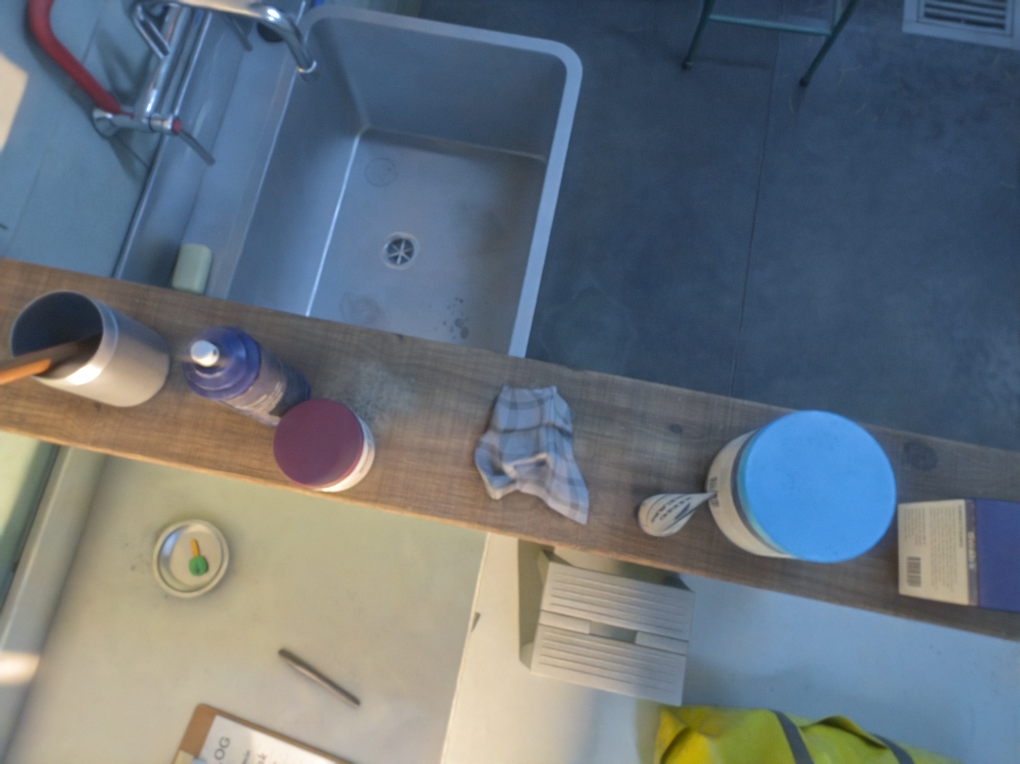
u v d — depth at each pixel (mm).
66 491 973
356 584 1006
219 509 1033
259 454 715
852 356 2000
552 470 684
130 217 1028
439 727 961
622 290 2055
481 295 1458
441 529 1022
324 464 644
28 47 791
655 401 723
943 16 2273
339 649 985
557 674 1593
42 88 822
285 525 1026
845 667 1813
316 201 1402
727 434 714
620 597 1631
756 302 2041
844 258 2070
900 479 702
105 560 1018
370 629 991
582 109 2196
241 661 983
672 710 1761
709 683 1808
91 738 963
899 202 2110
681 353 2008
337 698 971
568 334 2025
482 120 1449
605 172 2144
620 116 2189
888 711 1788
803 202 2113
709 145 2162
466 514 698
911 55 2227
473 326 1442
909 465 705
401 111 1477
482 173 1523
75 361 714
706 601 1855
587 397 725
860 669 1812
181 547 1017
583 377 730
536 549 1891
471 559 1012
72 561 1018
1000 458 705
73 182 901
